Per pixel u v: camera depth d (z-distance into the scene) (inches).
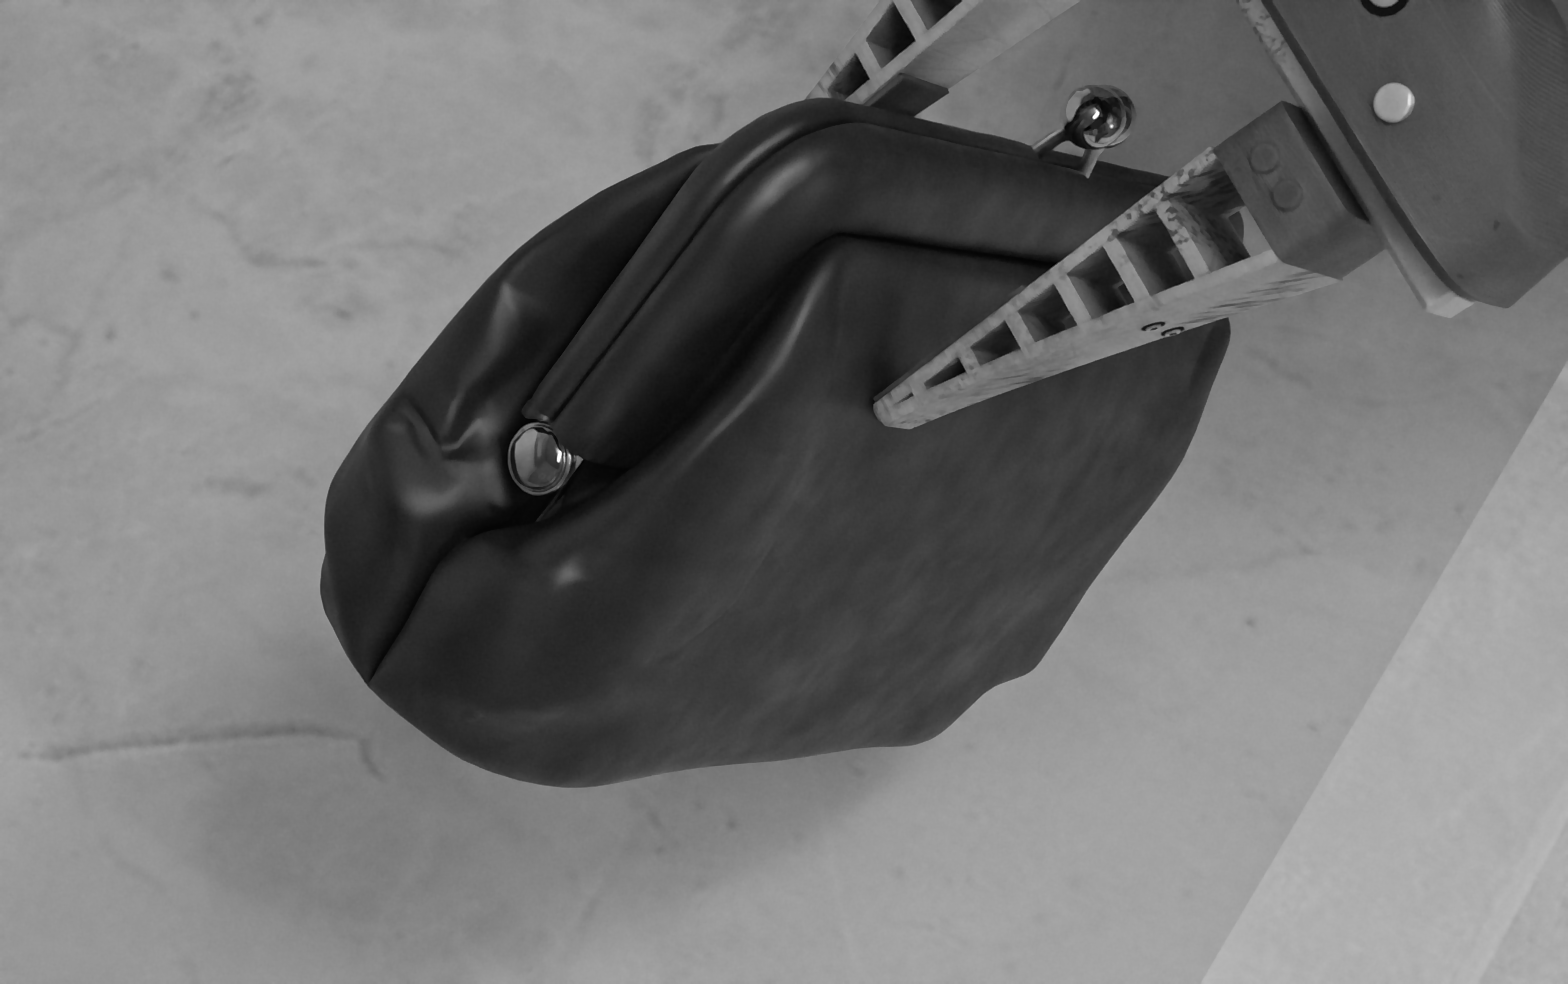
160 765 27.93
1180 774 28.41
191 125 30.87
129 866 27.50
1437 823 28.38
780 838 27.94
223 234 30.35
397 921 27.41
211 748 28.03
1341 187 18.08
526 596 18.92
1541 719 28.88
